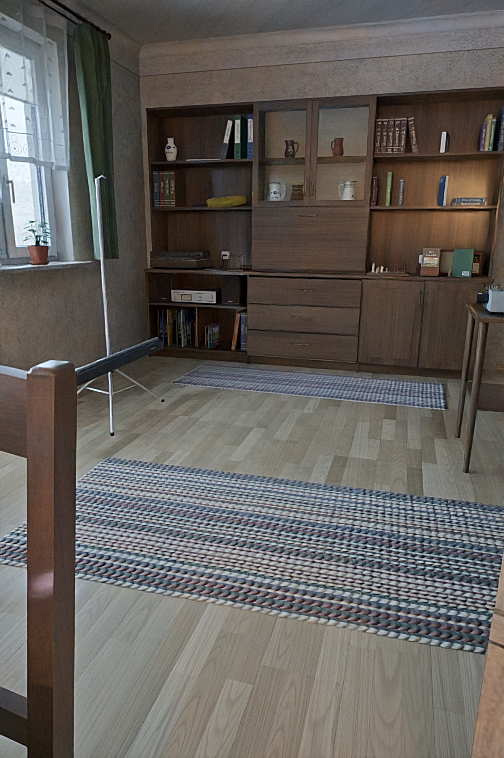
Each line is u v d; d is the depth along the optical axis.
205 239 4.689
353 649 1.390
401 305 3.929
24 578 1.664
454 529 1.954
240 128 4.113
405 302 3.915
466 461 2.416
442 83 3.892
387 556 1.787
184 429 2.941
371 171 3.885
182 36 4.164
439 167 4.028
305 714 1.200
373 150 3.863
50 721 0.534
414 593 1.603
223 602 1.557
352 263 4.089
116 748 1.117
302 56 4.108
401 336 3.986
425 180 4.078
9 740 1.133
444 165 4.015
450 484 2.317
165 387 3.739
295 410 3.273
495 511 2.084
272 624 1.477
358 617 1.501
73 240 3.807
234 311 4.784
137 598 1.577
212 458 2.565
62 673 0.544
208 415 3.170
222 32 4.075
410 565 1.739
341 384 3.835
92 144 3.612
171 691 1.258
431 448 2.706
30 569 0.522
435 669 1.328
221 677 1.299
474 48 3.783
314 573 1.694
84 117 3.517
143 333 4.951
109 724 1.172
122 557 1.769
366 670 1.323
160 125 4.471
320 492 2.227
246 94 4.294
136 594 1.595
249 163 4.269
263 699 1.238
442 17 3.734
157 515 2.035
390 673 1.315
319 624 1.478
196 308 4.451
